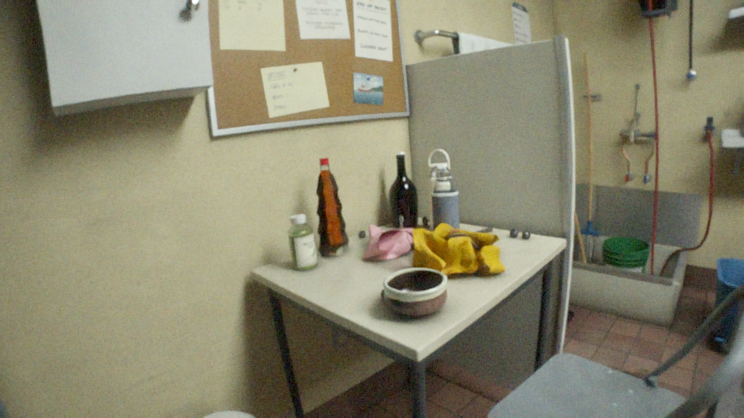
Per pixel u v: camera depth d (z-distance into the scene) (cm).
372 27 123.7
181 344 94.9
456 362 150.5
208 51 77.1
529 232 104.9
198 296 97.4
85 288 76.9
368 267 97.8
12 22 59.9
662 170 197.0
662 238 204.4
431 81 129.4
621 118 210.2
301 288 88.5
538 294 116.3
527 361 124.0
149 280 88.1
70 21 56.5
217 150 96.8
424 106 134.5
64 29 56.1
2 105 60.6
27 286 67.2
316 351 126.0
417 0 138.5
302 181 115.4
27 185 65.8
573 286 201.5
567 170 100.3
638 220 215.3
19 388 66.7
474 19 164.3
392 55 131.4
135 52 66.5
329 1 111.2
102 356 80.1
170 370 93.0
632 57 193.9
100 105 69.9
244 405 109.3
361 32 121.0
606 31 201.4
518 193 114.7
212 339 101.0
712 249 180.7
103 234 79.3
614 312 184.1
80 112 71.6
